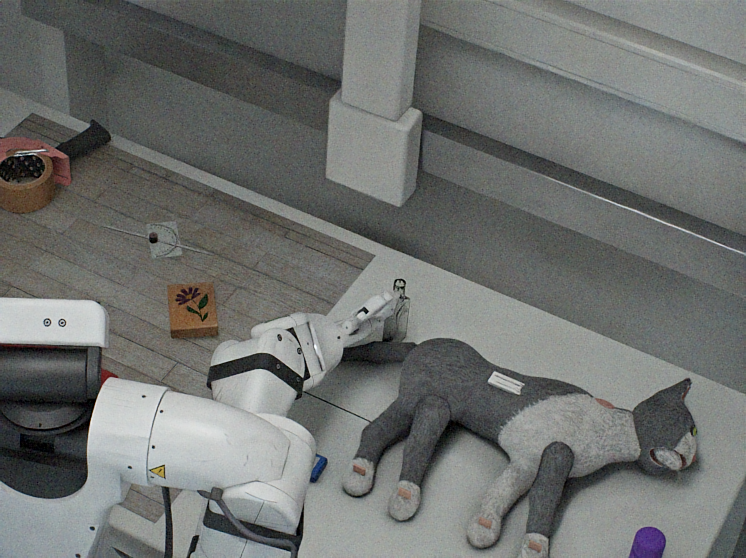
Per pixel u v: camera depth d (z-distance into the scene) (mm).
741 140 2318
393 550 2090
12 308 1576
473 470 2199
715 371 2676
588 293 2712
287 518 1595
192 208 2558
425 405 2159
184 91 2903
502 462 2213
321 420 2248
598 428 2146
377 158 2454
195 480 1583
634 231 2371
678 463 2143
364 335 2175
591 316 2741
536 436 2137
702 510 2172
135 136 3042
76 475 1615
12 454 1622
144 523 2094
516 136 2586
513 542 2112
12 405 1593
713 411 2310
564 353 2377
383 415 2208
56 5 2693
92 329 1583
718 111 2308
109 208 2544
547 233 2678
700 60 2294
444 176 2492
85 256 2459
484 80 2550
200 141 2961
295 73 2541
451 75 2577
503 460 2216
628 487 2194
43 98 3110
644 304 2665
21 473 1628
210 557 1673
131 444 1573
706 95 2302
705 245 2321
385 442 2190
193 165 3010
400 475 2144
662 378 2352
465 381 2197
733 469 2230
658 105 2355
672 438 2136
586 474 2167
